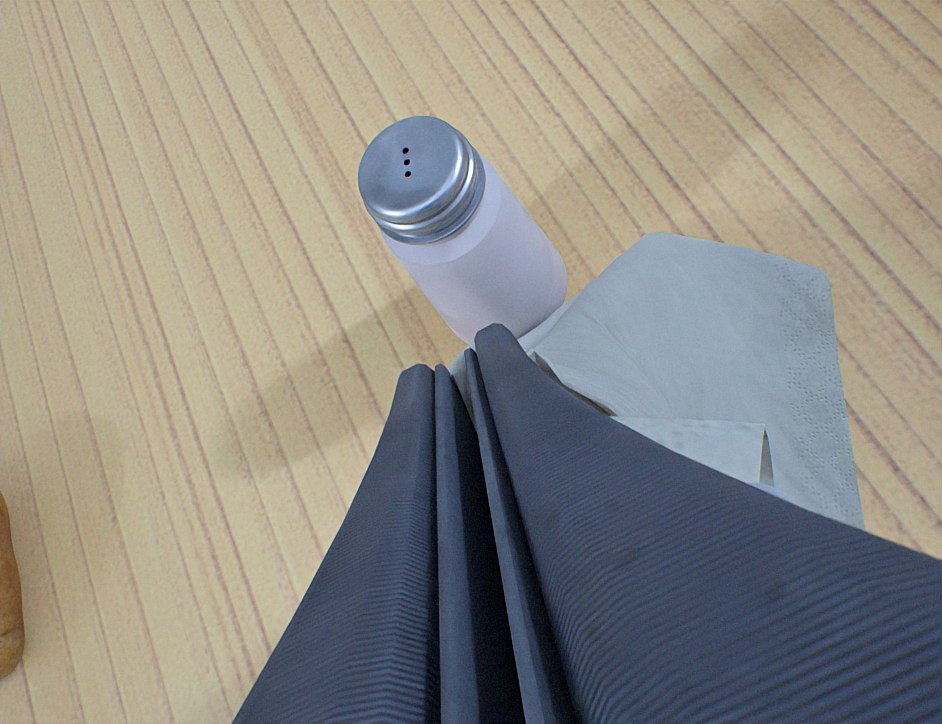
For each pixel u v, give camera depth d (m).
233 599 0.335
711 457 0.072
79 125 0.460
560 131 0.350
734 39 0.335
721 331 0.288
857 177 0.300
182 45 0.451
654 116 0.337
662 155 0.330
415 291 0.351
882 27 0.315
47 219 0.445
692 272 0.291
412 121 0.240
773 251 0.303
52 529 0.378
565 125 0.350
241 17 0.441
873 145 0.302
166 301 0.397
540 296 0.298
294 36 0.423
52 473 0.388
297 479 0.342
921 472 0.264
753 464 0.072
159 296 0.400
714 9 0.343
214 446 0.361
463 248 0.251
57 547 0.374
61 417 0.397
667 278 0.284
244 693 0.320
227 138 0.417
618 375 0.180
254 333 0.373
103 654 0.348
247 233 0.393
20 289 0.435
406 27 0.399
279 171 0.398
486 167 0.257
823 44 0.321
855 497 0.267
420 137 0.237
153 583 0.350
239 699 0.320
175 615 0.342
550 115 0.355
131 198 0.428
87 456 0.384
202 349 0.381
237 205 0.401
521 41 0.372
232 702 0.321
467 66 0.378
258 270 0.384
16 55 0.500
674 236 0.302
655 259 0.287
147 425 0.378
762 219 0.308
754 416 0.281
